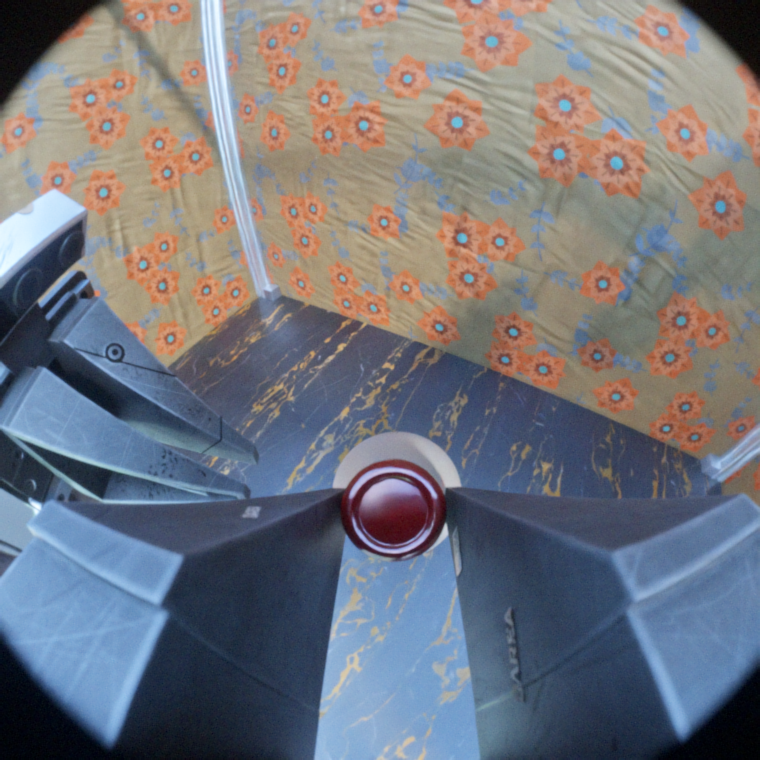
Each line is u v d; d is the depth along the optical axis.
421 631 0.307
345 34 0.278
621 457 0.466
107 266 0.422
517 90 0.261
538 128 0.287
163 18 0.191
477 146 0.350
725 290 0.251
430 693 0.241
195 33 0.274
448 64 0.272
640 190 0.262
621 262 0.345
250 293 0.834
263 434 0.528
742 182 0.149
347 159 0.463
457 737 0.187
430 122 0.353
